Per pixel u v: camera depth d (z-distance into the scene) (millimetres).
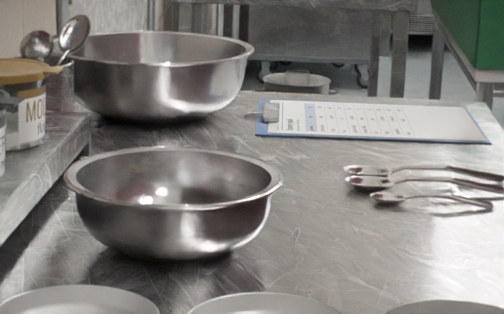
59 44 1439
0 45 1588
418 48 7666
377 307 926
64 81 1382
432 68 3769
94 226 991
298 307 821
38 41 1315
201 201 1128
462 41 2815
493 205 1200
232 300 818
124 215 963
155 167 1129
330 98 1743
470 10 2682
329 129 1525
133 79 1449
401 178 1311
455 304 821
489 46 2556
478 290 970
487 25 2543
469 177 1324
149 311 802
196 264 1012
